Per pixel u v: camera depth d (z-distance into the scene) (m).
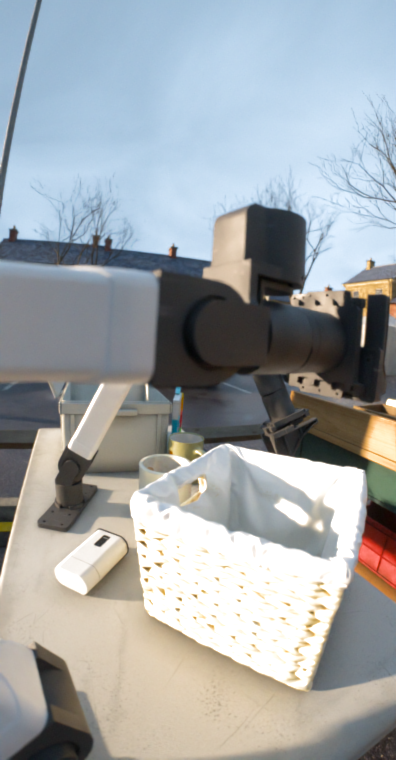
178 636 0.351
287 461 0.511
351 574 0.237
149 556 0.356
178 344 0.159
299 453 1.217
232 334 0.171
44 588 0.403
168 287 0.151
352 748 0.211
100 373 0.142
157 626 0.365
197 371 0.168
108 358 0.141
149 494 0.380
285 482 0.510
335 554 0.317
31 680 0.151
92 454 0.617
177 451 0.819
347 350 0.267
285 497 0.504
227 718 0.245
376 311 0.265
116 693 0.263
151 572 0.365
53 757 0.129
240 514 0.544
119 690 0.267
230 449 0.563
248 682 0.288
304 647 0.268
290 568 0.260
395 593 0.925
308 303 0.306
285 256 0.208
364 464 0.912
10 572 0.420
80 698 0.251
